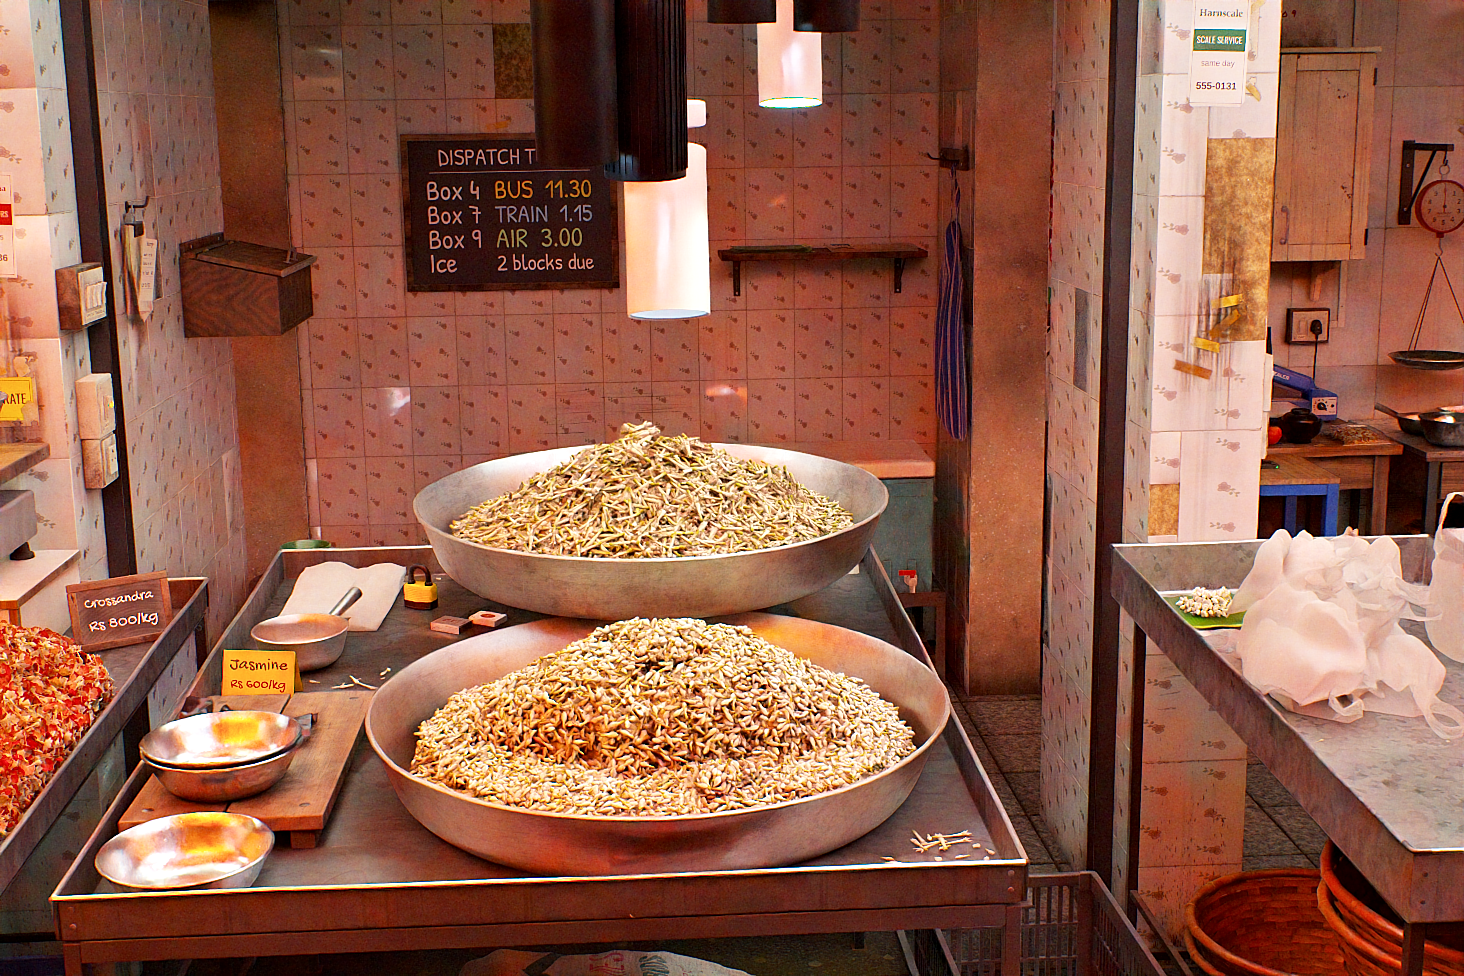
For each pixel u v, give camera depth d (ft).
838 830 7.572
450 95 18.369
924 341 19.189
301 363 18.821
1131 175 11.672
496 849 7.481
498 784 7.664
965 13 17.171
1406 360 18.412
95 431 11.221
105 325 11.452
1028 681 17.952
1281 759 8.498
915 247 18.307
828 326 19.091
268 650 9.954
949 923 7.311
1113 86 11.728
